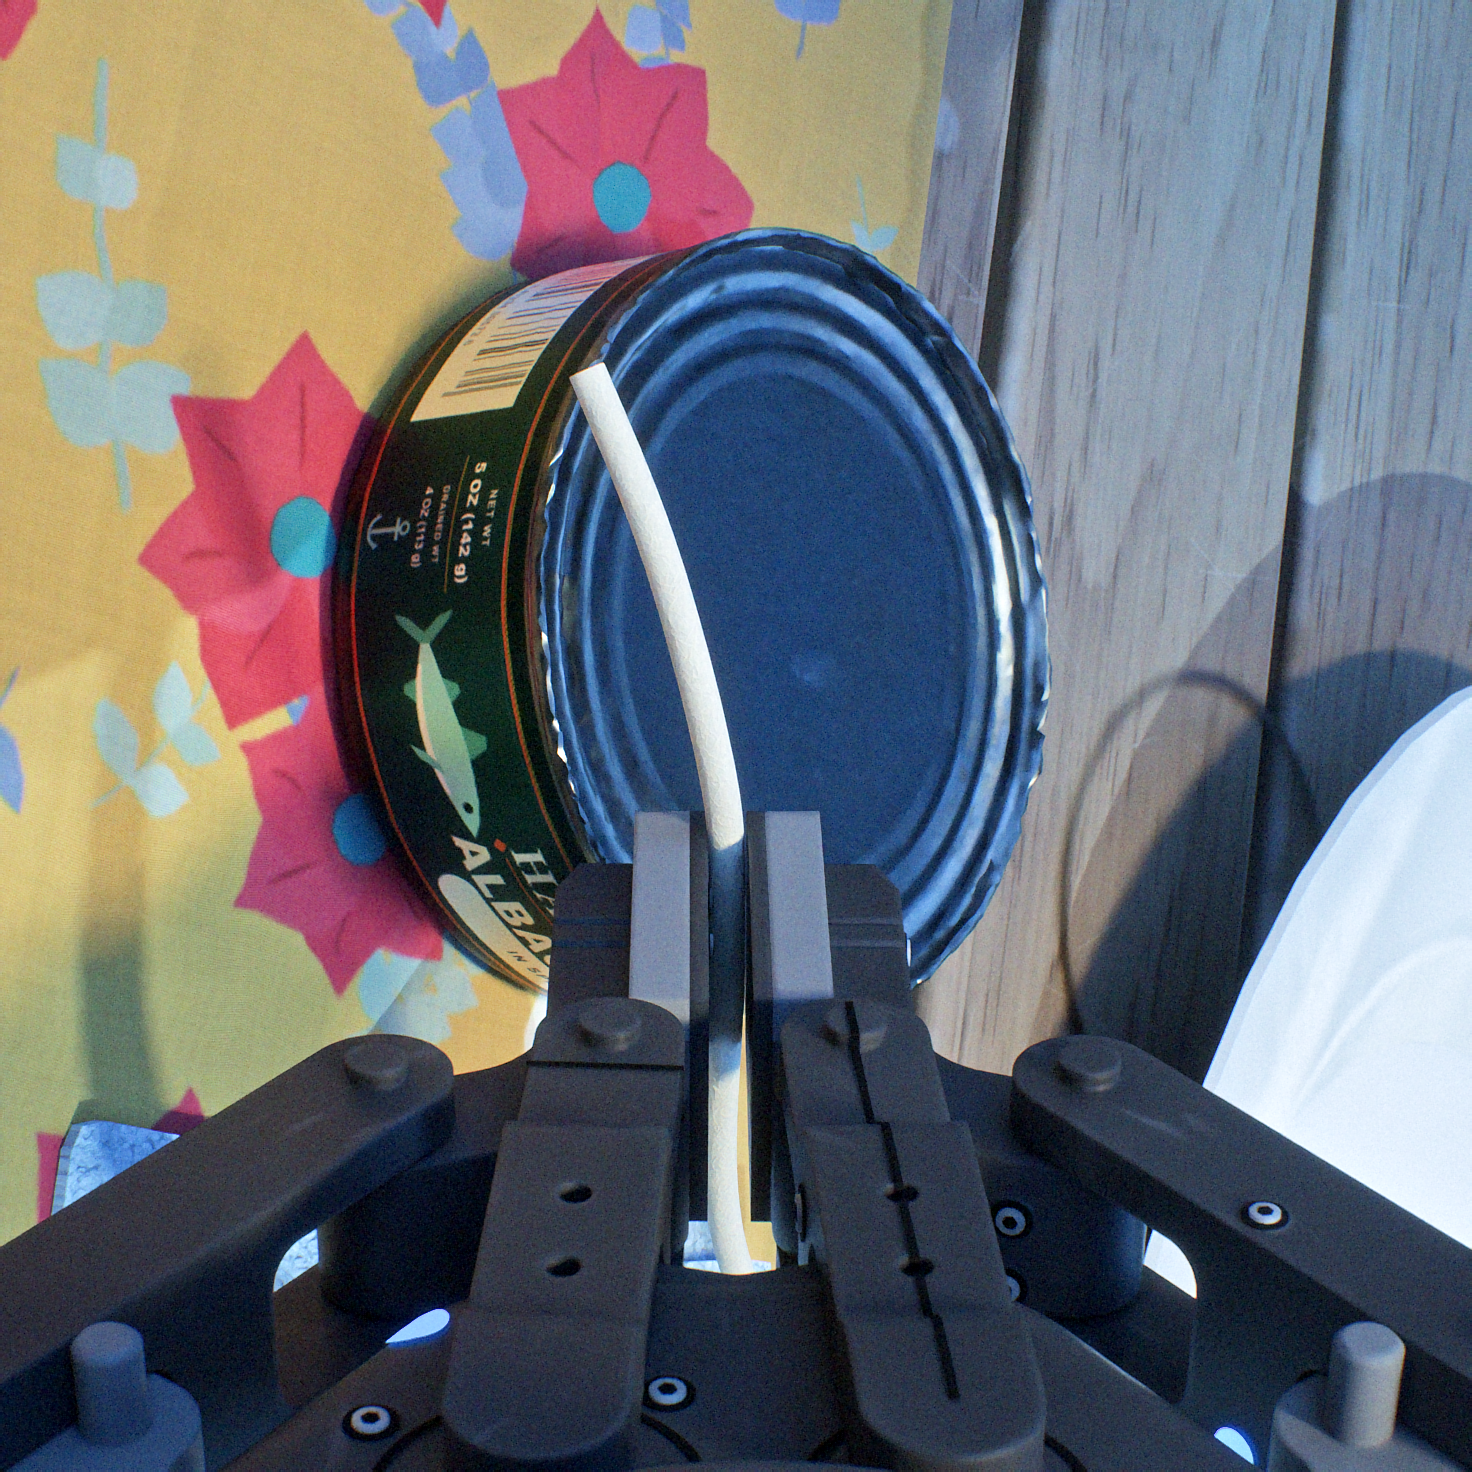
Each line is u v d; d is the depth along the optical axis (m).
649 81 0.382
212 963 0.329
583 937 0.284
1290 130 0.492
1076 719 0.444
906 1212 0.228
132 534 0.323
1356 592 0.502
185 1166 0.242
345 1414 0.217
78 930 0.316
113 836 0.320
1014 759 0.379
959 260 0.428
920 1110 0.250
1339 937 0.447
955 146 0.428
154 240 0.326
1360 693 0.502
